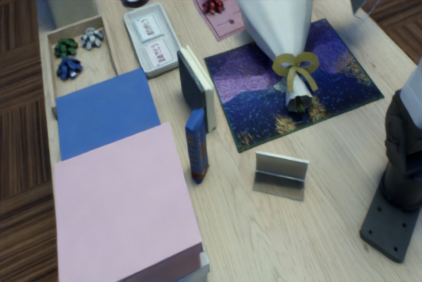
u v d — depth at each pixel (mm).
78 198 482
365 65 781
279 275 538
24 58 2059
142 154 518
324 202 602
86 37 845
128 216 463
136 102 666
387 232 556
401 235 552
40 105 1841
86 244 445
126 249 438
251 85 763
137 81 697
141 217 461
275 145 673
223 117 719
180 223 453
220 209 604
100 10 949
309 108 718
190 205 467
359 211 590
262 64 798
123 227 455
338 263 544
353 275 533
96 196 482
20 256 1389
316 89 679
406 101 496
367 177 625
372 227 561
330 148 663
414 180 531
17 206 1515
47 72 774
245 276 540
